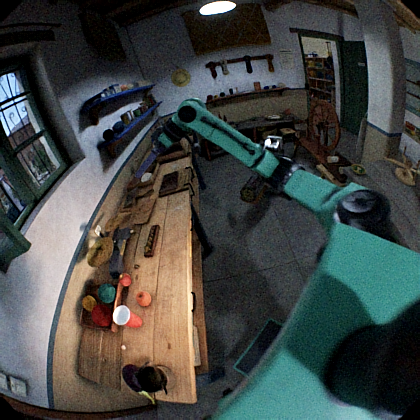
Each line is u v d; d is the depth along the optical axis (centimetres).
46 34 31.6
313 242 146.2
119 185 134.1
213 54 214.0
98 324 53.1
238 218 193.1
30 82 46.1
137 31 166.4
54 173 79.1
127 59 169.2
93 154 104.3
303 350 8.4
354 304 9.3
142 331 55.4
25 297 35.3
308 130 212.3
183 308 60.5
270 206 193.5
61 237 66.8
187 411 65.6
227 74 233.9
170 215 102.1
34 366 20.4
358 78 186.7
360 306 8.9
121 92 115.9
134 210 108.2
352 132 280.1
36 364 22.1
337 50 187.7
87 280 76.5
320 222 27.6
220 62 219.2
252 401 6.6
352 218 17.9
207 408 66.8
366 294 9.3
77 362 43.5
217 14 157.3
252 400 6.6
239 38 188.9
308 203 29.0
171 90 251.8
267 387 7.2
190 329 55.3
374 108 88.0
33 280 42.9
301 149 266.9
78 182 86.9
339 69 218.4
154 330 55.8
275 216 181.3
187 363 44.2
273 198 201.4
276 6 126.9
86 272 77.8
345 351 6.3
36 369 20.2
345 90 239.0
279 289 125.9
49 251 56.9
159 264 78.7
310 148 206.0
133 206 120.2
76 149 91.0
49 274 53.0
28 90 47.1
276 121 263.2
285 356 8.6
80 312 62.6
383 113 80.0
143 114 164.6
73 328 53.3
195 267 139.0
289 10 142.0
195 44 195.4
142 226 101.5
